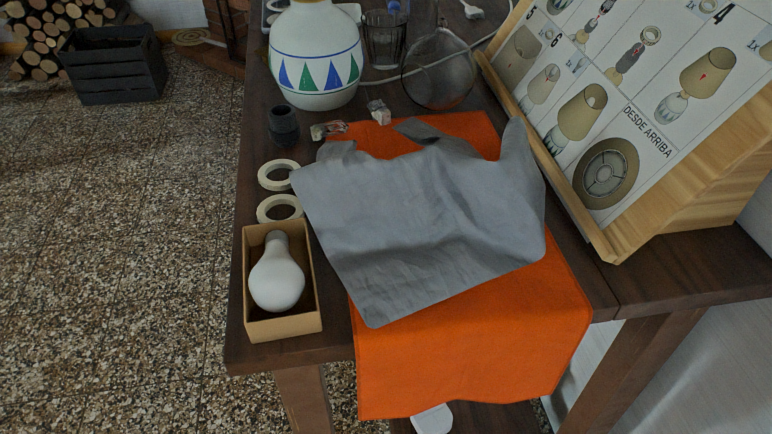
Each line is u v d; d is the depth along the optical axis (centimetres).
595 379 84.4
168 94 246.7
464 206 57.3
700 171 49.6
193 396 133.9
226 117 231.5
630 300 53.3
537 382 60.8
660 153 53.8
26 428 127.8
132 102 241.3
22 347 144.8
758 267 56.4
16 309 154.5
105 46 245.6
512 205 55.0
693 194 49.6
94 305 155.6
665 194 52.3
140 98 240.4
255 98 83.3
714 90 50.3
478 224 57.7
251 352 49.0
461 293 53.9
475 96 83.4
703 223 60.1
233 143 216.7
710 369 69.6
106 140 219.0
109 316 152.6
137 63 228.0
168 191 194.2
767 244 58.1
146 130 224.3
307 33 71.5
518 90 78.4
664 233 60.4
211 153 211.6
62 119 231.3
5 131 224.5
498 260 57.0
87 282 162.0
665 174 52.8
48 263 168.0
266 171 68.4
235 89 249.8
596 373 83.8
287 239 56.9
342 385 136.0
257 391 134.8
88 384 136.5
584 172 62.4
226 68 257.6
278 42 73.2
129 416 130.0
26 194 193.4
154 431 127.2
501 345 53.3
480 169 53.4
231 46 250.5
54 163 207.4
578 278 55.5
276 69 75.8
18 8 232.2
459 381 59.3
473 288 54.4
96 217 183.9
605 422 88.1
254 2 113.3
